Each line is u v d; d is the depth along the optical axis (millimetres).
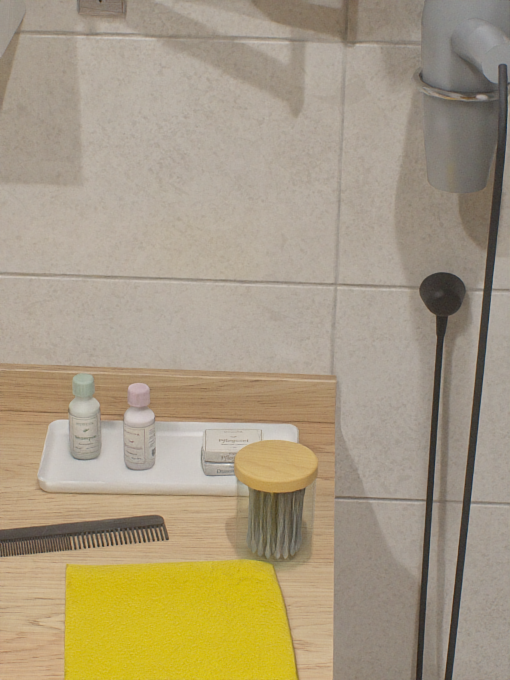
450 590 1849
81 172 1638
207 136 1615
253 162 1625
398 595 1855
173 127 1612
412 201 1636
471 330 1698
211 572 1483
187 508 1600
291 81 1585
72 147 1627
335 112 1597
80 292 1699
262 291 1689
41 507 1598
